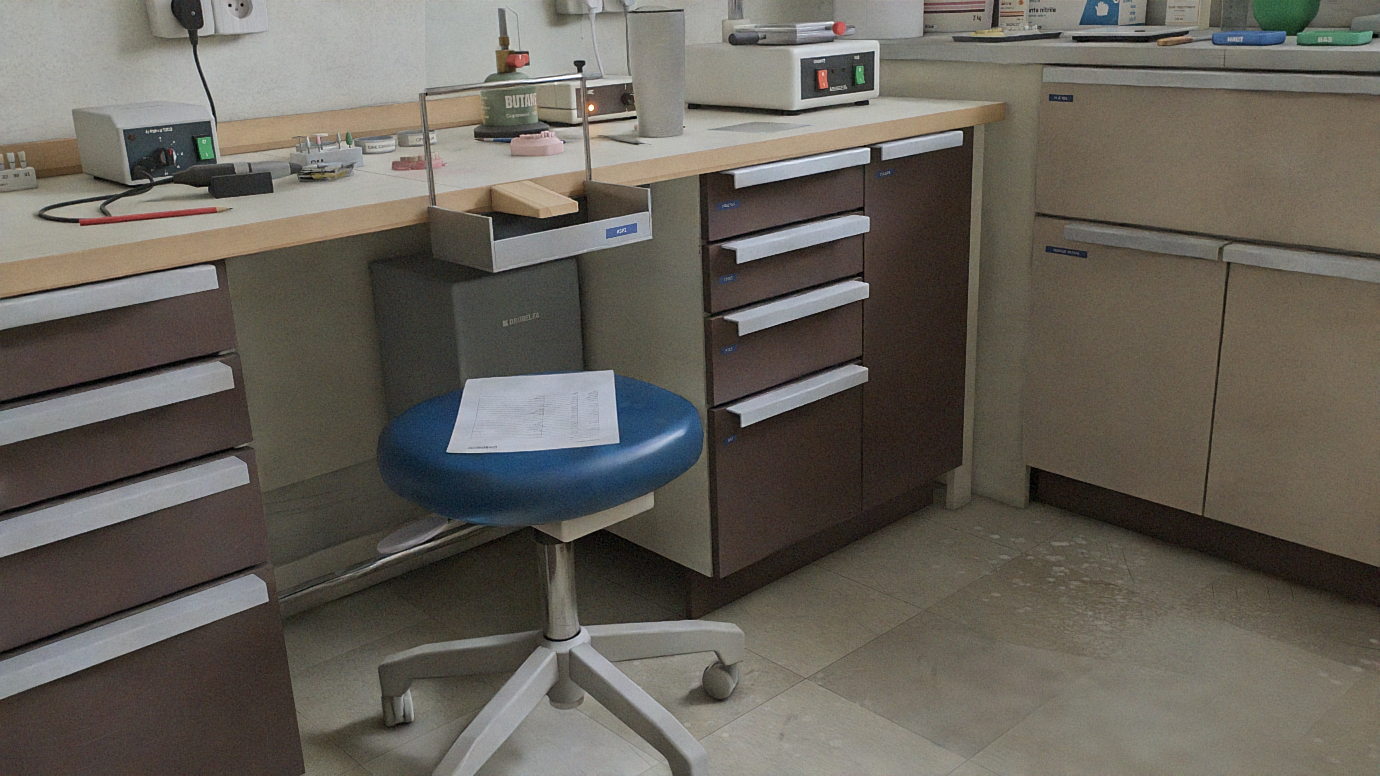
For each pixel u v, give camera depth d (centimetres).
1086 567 223.8
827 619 209.2
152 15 179.8
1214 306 207.5
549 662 167.7
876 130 201.8
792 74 212.5
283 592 192.7
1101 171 216.6
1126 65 206.6
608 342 208.6
